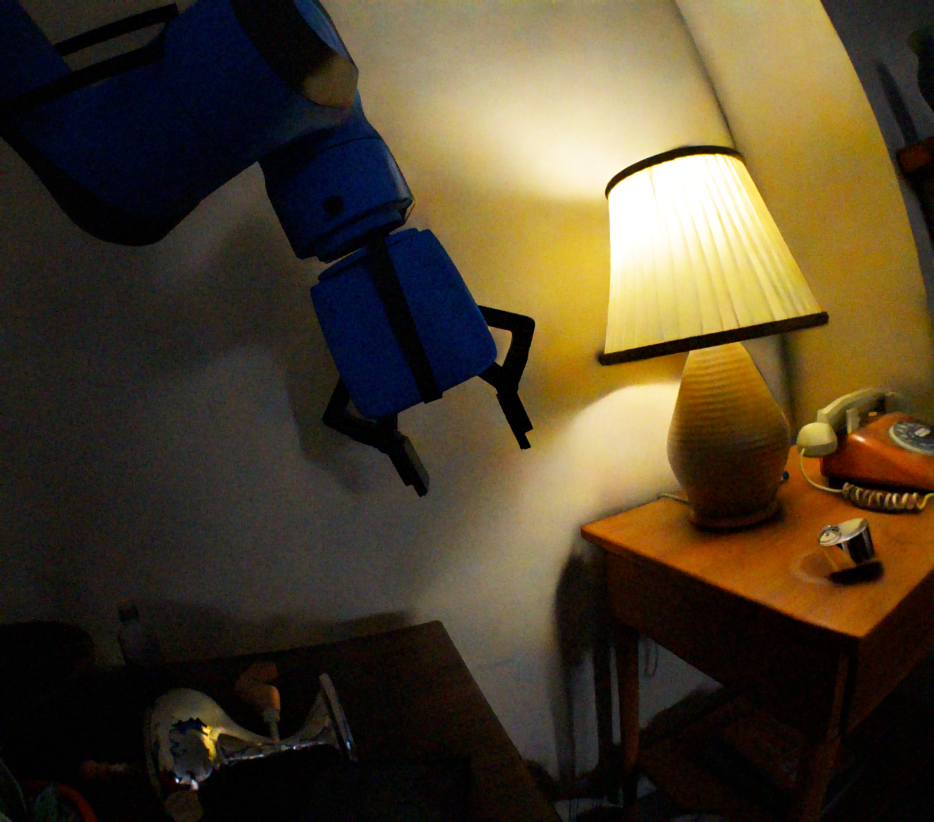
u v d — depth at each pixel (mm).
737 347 485
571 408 650
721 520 475
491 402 624
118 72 167
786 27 579
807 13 529
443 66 647
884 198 514
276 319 568
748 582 347
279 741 234
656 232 457
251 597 532
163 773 169
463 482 607
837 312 644
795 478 565
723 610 378
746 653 345
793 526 423
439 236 624
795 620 274
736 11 663
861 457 445
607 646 639
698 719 675
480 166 647
